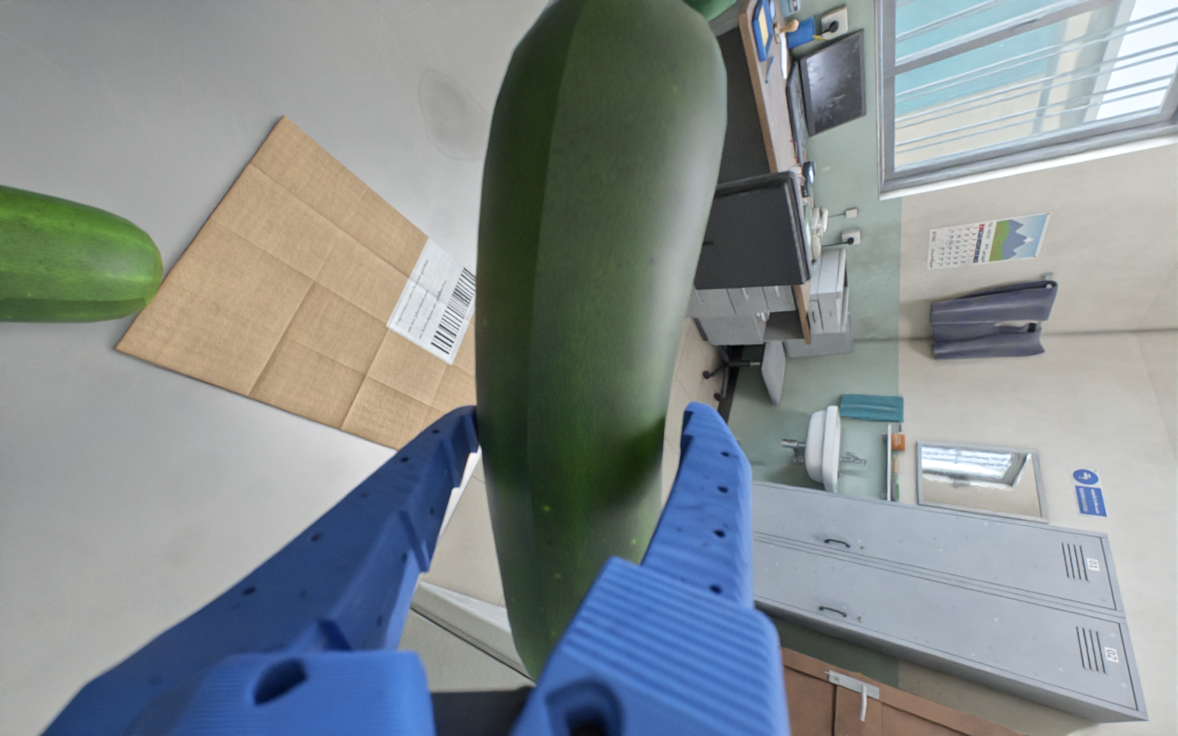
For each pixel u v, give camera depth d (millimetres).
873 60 1785
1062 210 2001
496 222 74
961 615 1731
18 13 142
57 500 150
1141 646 1759
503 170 71
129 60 163
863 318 2939
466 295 288
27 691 145
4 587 141
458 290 282
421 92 264
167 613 172
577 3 64
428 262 264
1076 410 2292
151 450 168
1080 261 2159
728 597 54
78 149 153
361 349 231
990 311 2391
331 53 221
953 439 2491
